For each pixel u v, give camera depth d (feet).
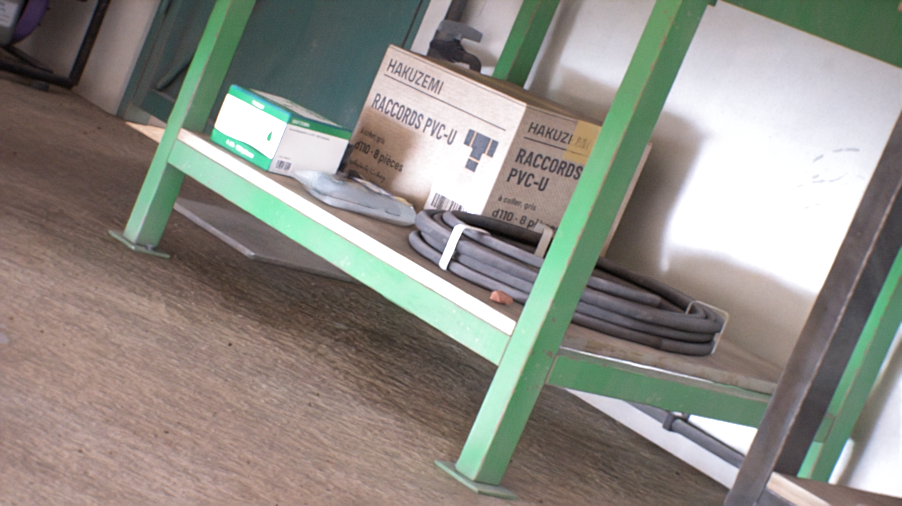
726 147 10.384
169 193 10.502
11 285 8.754
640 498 8.998
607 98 11.124
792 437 7.051
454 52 11.778
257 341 9.372
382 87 10.704
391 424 8.715
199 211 12.025
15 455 6.527
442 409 9.343
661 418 10.173
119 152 13.426
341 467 7.761
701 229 10.387
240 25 10.388
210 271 10.590
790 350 9.778
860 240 6.980
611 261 9.791
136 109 15.033
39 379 7.483
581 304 8.644
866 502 7.090
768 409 7.118
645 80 7.944
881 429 9.280
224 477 7.097
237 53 14.268
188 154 10.292
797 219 9.927
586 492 8.753
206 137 10.367
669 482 9.522
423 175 10.284
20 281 8.885
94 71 15.412
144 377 8.036
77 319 8.576
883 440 9.258
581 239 8.038
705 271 10.303
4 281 8.781
